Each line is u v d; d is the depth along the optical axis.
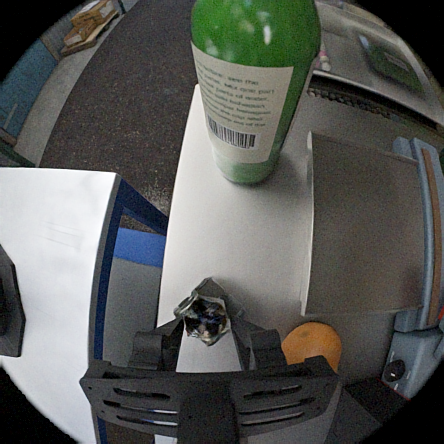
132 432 0.918
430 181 0.214
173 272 0.264
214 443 0.062
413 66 0.349
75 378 0.211
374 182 0.232
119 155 1.240
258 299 0.253
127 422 0.098
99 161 1.242
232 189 0.278
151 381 0.094
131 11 1.653
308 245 0.220
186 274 0.262
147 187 1.191
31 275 0.240
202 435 0.073
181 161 0.288
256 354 0.131
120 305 0.771
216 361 0.241
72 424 0.193
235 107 0.138
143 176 1.205
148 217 0.387
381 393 0.169
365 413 0.145
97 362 0.114
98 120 1.307
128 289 0.781
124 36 1.515
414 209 0.223
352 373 0.225
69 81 1.438
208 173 0.283
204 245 0.268
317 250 0.222
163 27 1.497
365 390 0.191
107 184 0.256
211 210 0.275
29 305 0.232
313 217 0.217
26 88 1.253
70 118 1.340
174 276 0.263
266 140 0.175
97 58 1.472
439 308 0.185
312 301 0.213
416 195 0.226
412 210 0.223
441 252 0.196
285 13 0.068
